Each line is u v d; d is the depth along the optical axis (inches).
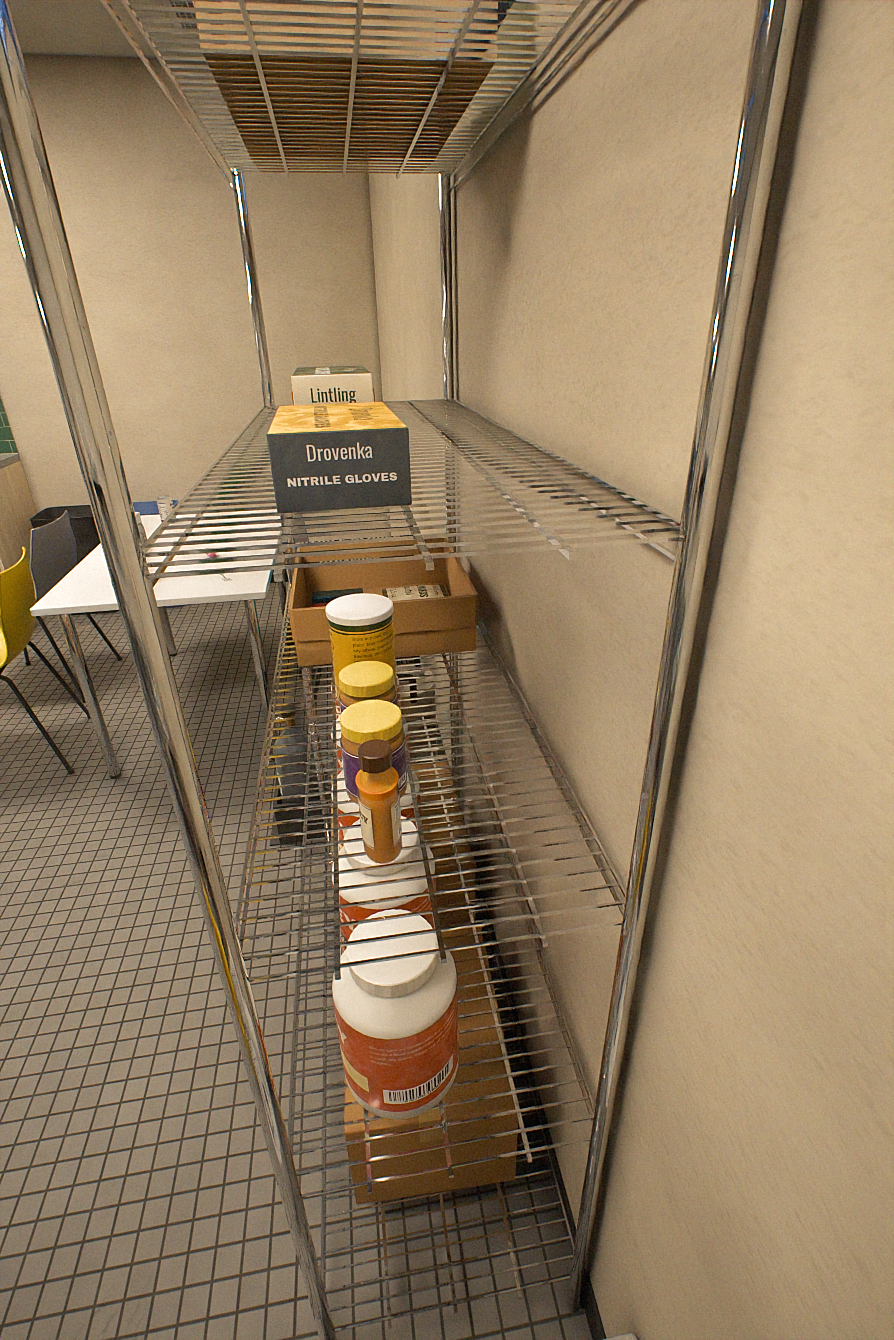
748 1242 21.92
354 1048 34.39
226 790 94.86
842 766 15.50
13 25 12.38
